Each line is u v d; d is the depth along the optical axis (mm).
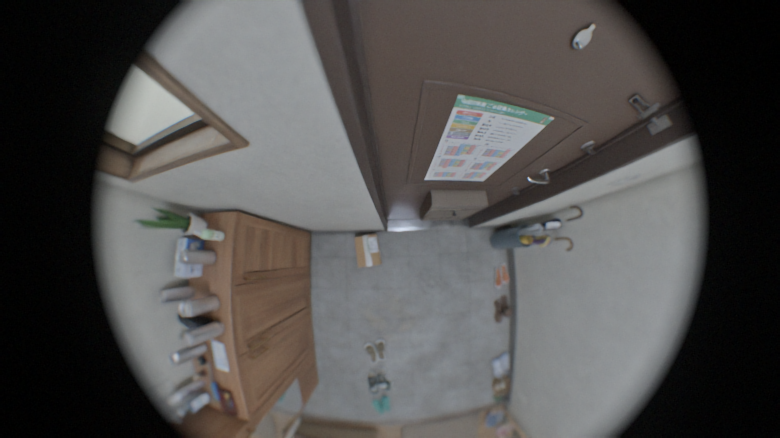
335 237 1449
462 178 672
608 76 143
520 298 1230
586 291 631
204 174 287
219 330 416
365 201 632
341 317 1284
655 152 182
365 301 1331
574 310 687
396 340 1257
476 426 999
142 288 258
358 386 1122
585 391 439
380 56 198
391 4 123
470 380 1163
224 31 66
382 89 264
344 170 384
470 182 714
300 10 75
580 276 688
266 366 579
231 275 509
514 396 981
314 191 498
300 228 1220
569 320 706
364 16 135
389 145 447
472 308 1345
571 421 422
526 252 1211
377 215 875
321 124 226
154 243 333
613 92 166
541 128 331
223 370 389
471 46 174
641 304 324
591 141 330
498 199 971
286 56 113
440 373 1184
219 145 201
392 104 302
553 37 126
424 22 146
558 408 546
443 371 1189
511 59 182
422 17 139
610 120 235
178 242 426
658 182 285
